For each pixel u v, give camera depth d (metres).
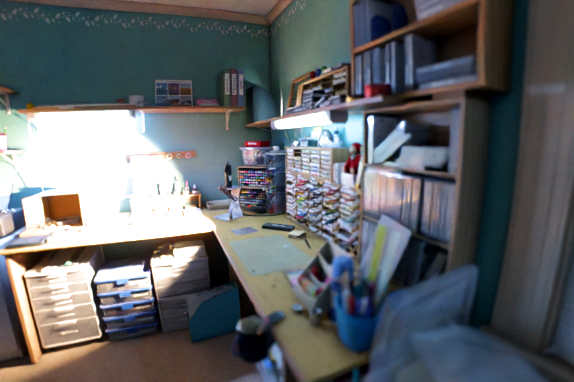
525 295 0.632
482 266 0.757
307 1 1.605
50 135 1.708
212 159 2.214
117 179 1.941
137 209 2.031
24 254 1.369
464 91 0.649
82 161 1.821
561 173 0.552
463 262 0.749
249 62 2.211
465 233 0.728
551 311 0.590
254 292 0.916
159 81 1.954
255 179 2.095
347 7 1.254
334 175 1.289
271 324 0.735
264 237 1.463
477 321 0.772
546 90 0.561
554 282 0.579
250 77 2.235
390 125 1.026
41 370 1.304
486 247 0.744
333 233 1.293
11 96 1.576
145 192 1.933
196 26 1.995
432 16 0.693
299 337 0.685
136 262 1.756
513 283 0.658
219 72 2.128
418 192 0.822
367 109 1.044
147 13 1.837
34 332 1.369
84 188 1.785
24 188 1.683
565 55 0.523
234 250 1.287
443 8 0.661
